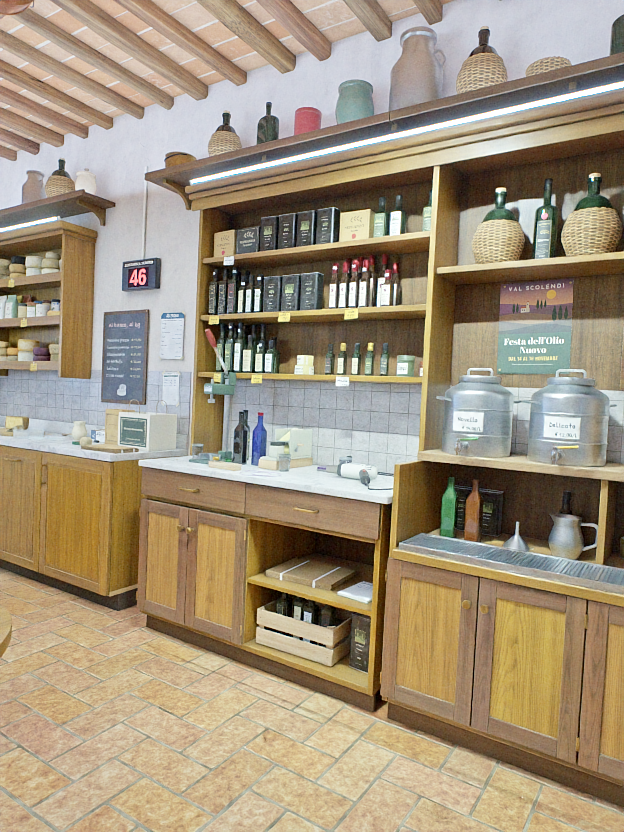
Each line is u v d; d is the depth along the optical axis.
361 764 2.010
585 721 1.857
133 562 3.354
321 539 3.114
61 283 3.978
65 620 3.121
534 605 1.940
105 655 2.739
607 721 1.828
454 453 2.378
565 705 1.889
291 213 2.983
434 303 2.490
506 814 1.798
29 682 2.456
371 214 2.775
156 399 3.818
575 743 1.873
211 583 2.748
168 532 2.905
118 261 4.029
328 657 2.476
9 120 4.012
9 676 2.497
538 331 2.499
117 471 3.219
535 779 1.974
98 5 2.853
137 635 2.974
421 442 2.495
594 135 2.107
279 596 2.879
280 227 3.022
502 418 2.332
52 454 3.467
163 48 3.190
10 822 1.669
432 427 2.561
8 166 4.776
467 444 2.327
